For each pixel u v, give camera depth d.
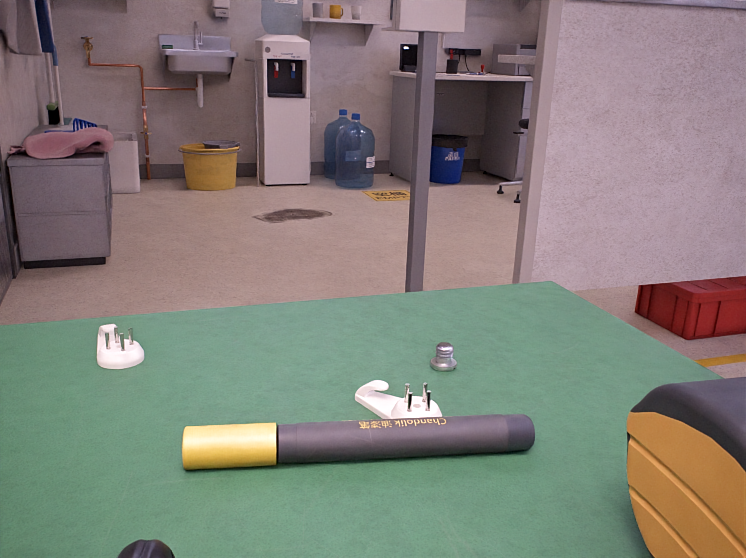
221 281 2.792
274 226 3.664
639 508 0.226
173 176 4.831
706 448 0.195
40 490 0.255
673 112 1.970
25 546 0.227
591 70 1.846
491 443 0.282
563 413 0.323
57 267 2.888
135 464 0.273
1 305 2.463
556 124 1.862
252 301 2.588
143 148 4.724
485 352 0.386
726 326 2.412
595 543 0.238
